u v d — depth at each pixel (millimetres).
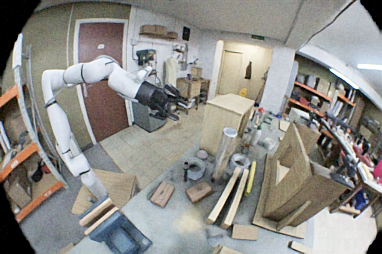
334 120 1827
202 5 1318
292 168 354
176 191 495
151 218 366
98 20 808
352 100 1823
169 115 407
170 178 546
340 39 690
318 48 1575
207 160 690
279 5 755
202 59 3299
